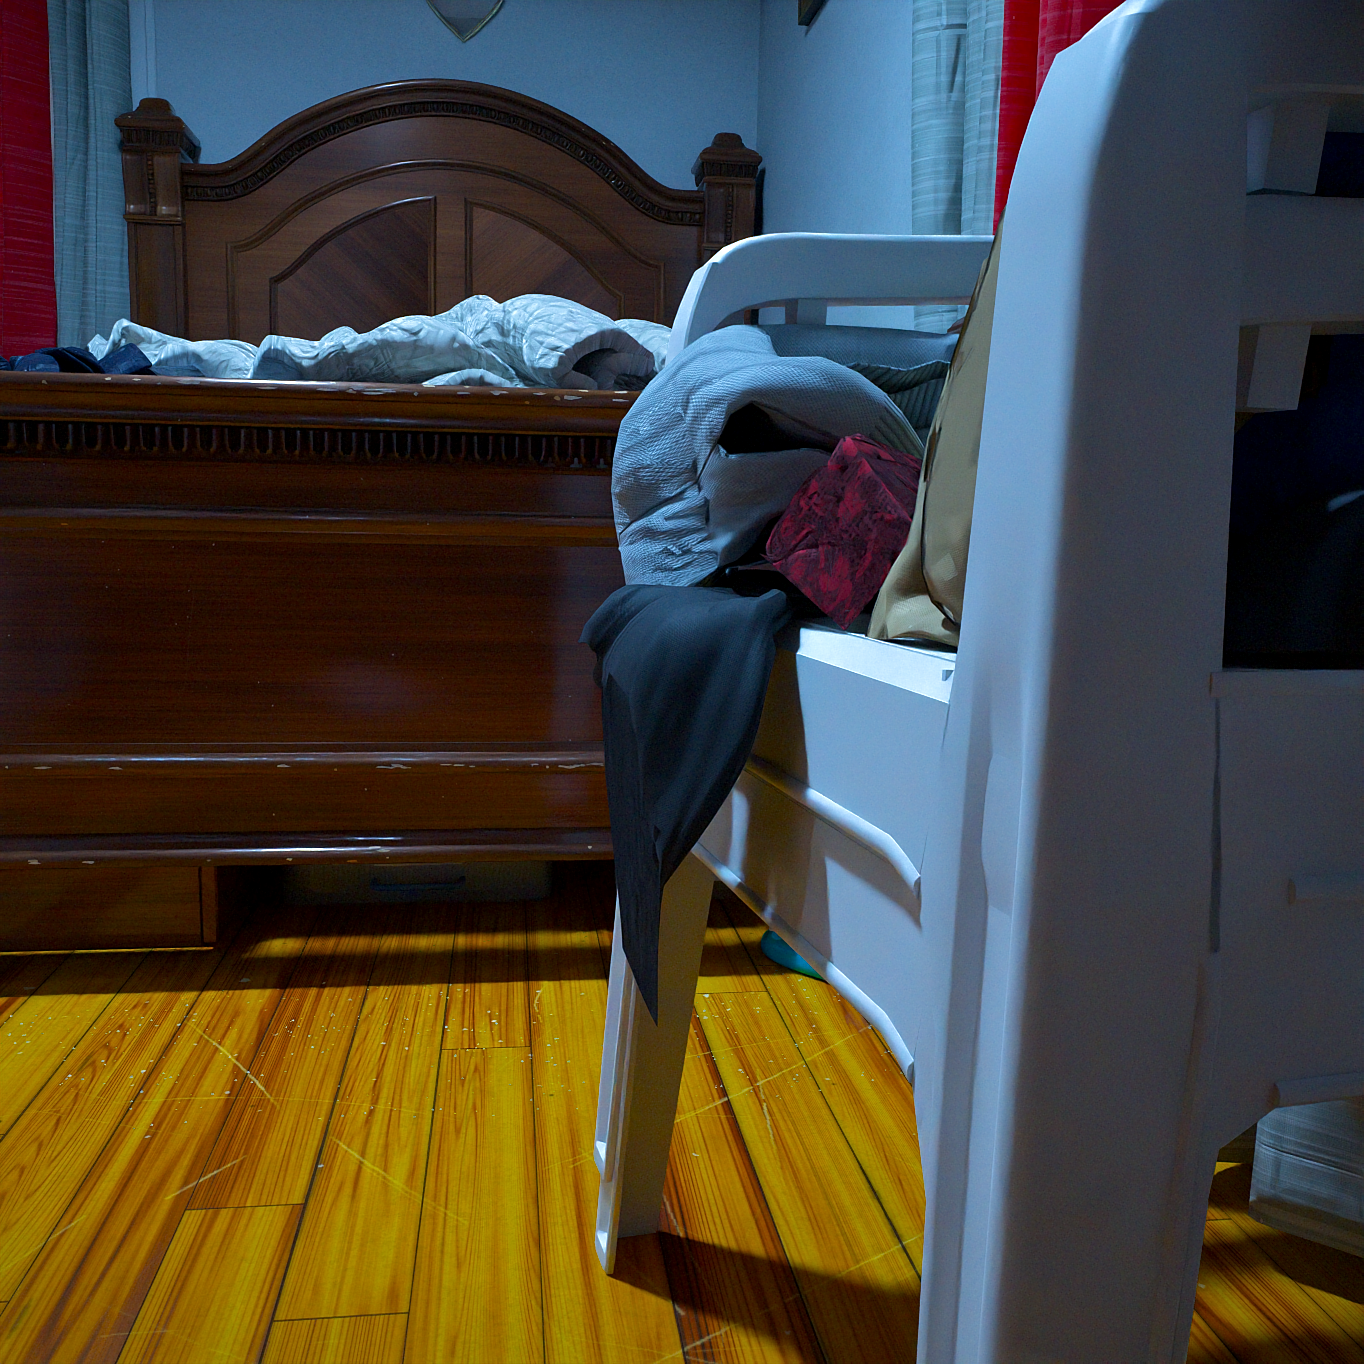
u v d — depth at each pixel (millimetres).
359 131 3200
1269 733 383
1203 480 370
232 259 3195
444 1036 1237
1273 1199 869
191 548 1284
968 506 459
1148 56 358
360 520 1289
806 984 1392
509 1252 885
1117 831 371
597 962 1445
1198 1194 391
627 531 683
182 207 3141
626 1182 897
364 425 1278
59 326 3211
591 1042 1231
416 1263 870
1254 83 369
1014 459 386
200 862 1312
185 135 3124
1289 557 447
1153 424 364
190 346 1447
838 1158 1022
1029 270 382
